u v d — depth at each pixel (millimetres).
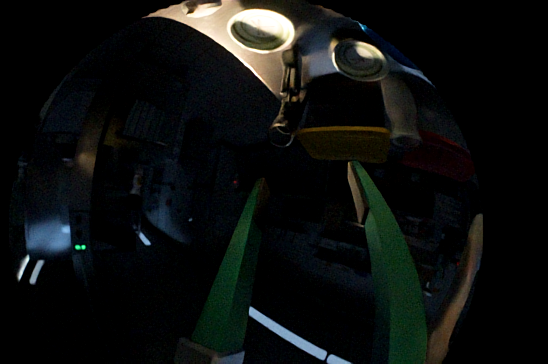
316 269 2544
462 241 731
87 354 766
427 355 59
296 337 1627
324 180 1881
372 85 166
